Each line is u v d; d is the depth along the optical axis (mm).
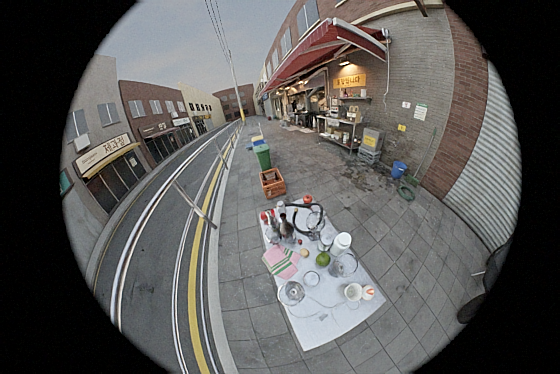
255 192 1819
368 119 2062
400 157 1643
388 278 553
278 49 4396
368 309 202
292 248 513
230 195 1814
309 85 3702
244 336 304
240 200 1691
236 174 2390
